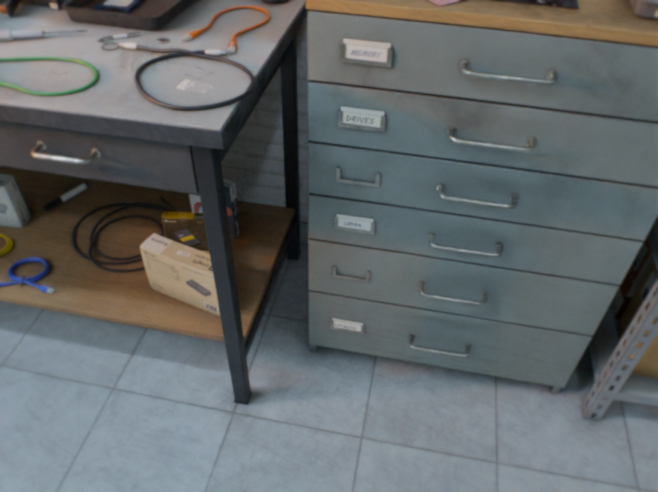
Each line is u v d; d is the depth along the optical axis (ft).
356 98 2.989
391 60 2.798
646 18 2.611
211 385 4.411
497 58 2.700
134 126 2.581
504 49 2.665
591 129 2.846
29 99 2.682
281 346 4.709
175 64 2.993
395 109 2.988
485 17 2.584
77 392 4.328
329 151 3.247
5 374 4.426
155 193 5.132
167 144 2.761
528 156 3.019
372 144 3.160
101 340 4.701
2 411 4.186
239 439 4.082
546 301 3.701
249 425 4.167
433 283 3.792
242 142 4.984
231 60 2.993
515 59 2.686
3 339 4.677
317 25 2.764
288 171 4.774
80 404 4.252
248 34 3.309
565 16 2.598
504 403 4.359
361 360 4.626
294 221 5.120
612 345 4.309
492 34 2.629
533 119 2.872
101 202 5.017
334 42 2.806
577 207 3.172
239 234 4.739
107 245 4.607
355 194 3.418
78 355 4.582
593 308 3.662
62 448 3.987
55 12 3.505
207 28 3.326
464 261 3.631
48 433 4.068
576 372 4.588
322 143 3.236
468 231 3.439
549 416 4.284
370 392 4.404
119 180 2.985
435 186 3.266
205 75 2.906
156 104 2.672
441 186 3.243
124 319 4.045
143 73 2.908
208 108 2.640
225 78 2.886
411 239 3.571
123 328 4.802
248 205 5.038
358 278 3.884
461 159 3.112
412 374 4.537
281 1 3.673
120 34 3.270
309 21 2.759
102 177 2.994
